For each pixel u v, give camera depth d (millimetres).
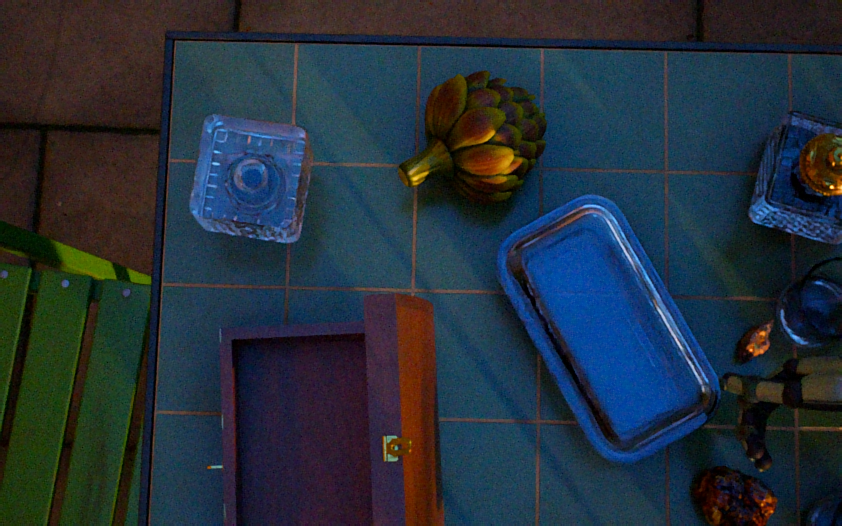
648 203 1156
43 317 1404
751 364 1134
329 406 1126
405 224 1156
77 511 1373
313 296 1147
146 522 1120
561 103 1171
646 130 1166
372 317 976
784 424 1126
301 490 1116
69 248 1587
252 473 1119
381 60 1179
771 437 1124
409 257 1152
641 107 1170
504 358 1137
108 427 1386
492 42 1180
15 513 1373
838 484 1117
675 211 1155
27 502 1375
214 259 1153
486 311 1143
